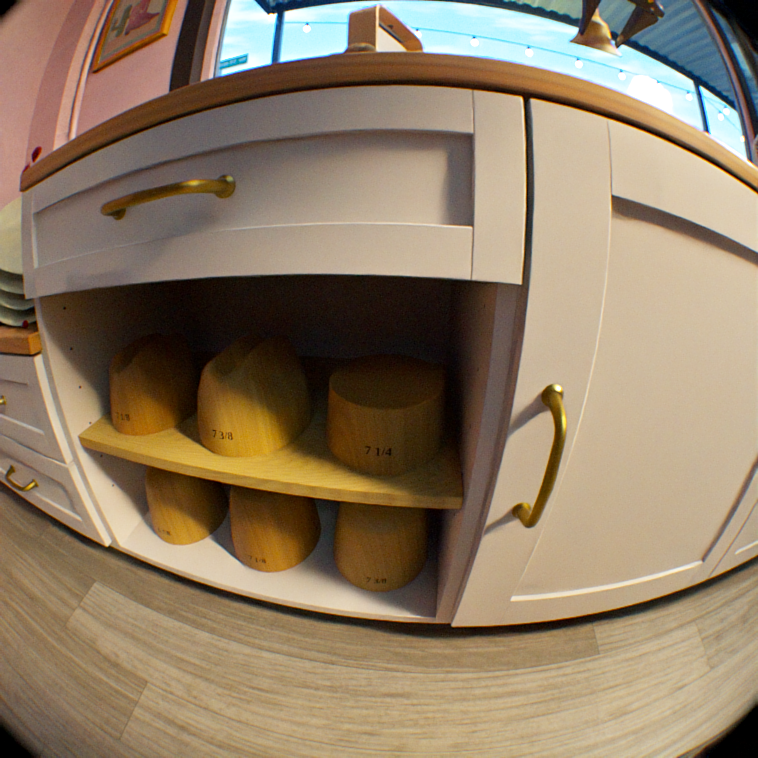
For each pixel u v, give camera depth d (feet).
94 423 1.587
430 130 0.750
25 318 1.405
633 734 0.641
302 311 2.473
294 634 1.624
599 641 1.361
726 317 0.779
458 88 0.693
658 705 0.740
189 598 1.744
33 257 1.014
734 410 0.880
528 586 1.290
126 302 1.829
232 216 0.912
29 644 0.904
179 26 1.831
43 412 1.318
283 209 0.891
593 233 0.776
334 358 2.542
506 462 1.045
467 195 0.821
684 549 1.150
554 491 1.064
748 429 0.890
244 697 1.190
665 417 0.943
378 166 0.823
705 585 1.392
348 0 7.313
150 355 1.592
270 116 0.773
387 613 1.521
